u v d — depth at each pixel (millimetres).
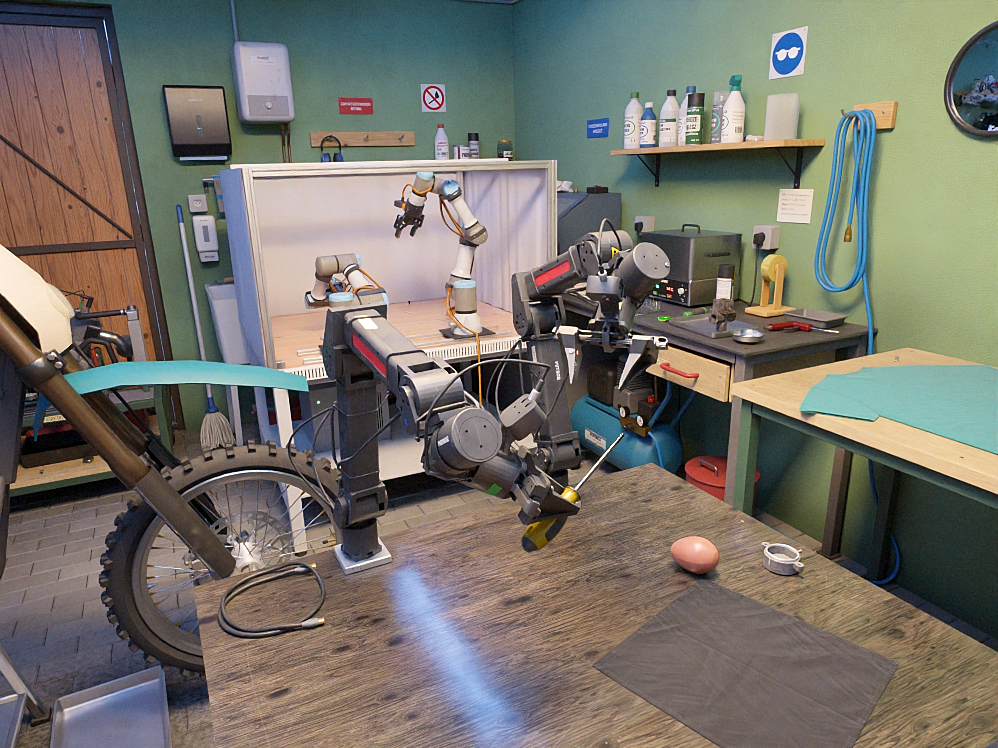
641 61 3136
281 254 3243
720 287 2483
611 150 3117
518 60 4149
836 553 2531
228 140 3516
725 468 2522
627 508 1326
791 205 2504
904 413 1610
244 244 2472
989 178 1898
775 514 2813
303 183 3200
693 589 1067
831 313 2358
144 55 3372
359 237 3373
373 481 1102
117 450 1522
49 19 3254
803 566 1081
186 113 3403
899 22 2056
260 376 1691
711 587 1071
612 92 3365
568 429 1284
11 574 2571
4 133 3308
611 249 1036
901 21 2050
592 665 911
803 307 2530
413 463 2877
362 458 1074
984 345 1977
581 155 3692
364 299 2533
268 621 1022
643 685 874
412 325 3020
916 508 2245
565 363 3456
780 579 1088
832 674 883
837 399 1717
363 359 927
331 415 1068
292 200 3196
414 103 4008
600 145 3522
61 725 1839
